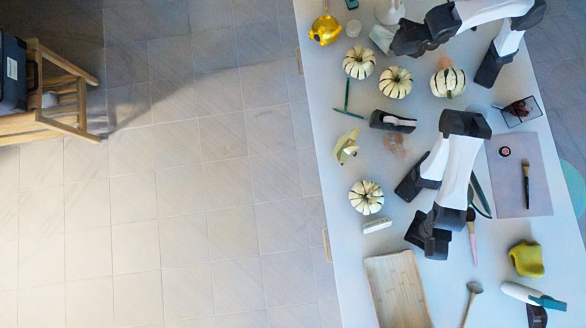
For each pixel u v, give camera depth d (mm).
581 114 1931
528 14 826
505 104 1210
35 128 1983
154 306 1916
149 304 1920
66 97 2004
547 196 1142
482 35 1262
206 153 2053
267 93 2093
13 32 2304
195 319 1887
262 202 1975
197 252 1952
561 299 1086
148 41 2217
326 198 1197
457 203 804
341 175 1208
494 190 1158
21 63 1625
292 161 2006
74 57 2236
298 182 1981
